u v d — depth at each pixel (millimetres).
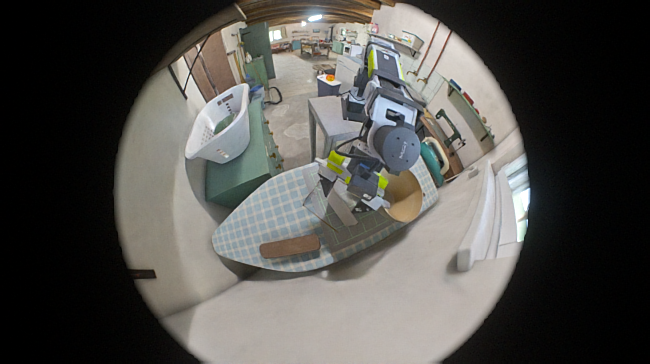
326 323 117
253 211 403
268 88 1946
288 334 94
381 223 410
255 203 412
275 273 517
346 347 54
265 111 1709
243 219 392
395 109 143
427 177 483
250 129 532
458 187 423
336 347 58
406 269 182
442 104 663
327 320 125
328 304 176
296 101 1796
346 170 254
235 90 414
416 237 302
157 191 125
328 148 587
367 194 177
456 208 254
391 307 103
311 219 407
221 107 450
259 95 1532
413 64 612
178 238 188
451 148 770
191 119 302
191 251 230
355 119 528
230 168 466
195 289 149
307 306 184
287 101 1795
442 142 761
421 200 320
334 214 413
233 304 186
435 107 791
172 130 177
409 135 121
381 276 210
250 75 1417
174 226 185
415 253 219
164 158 158
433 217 355
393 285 156
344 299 179
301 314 156
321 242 388
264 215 402
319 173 289
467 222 141
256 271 631
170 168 199
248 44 828
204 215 385
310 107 608
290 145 1506
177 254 154
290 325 120
